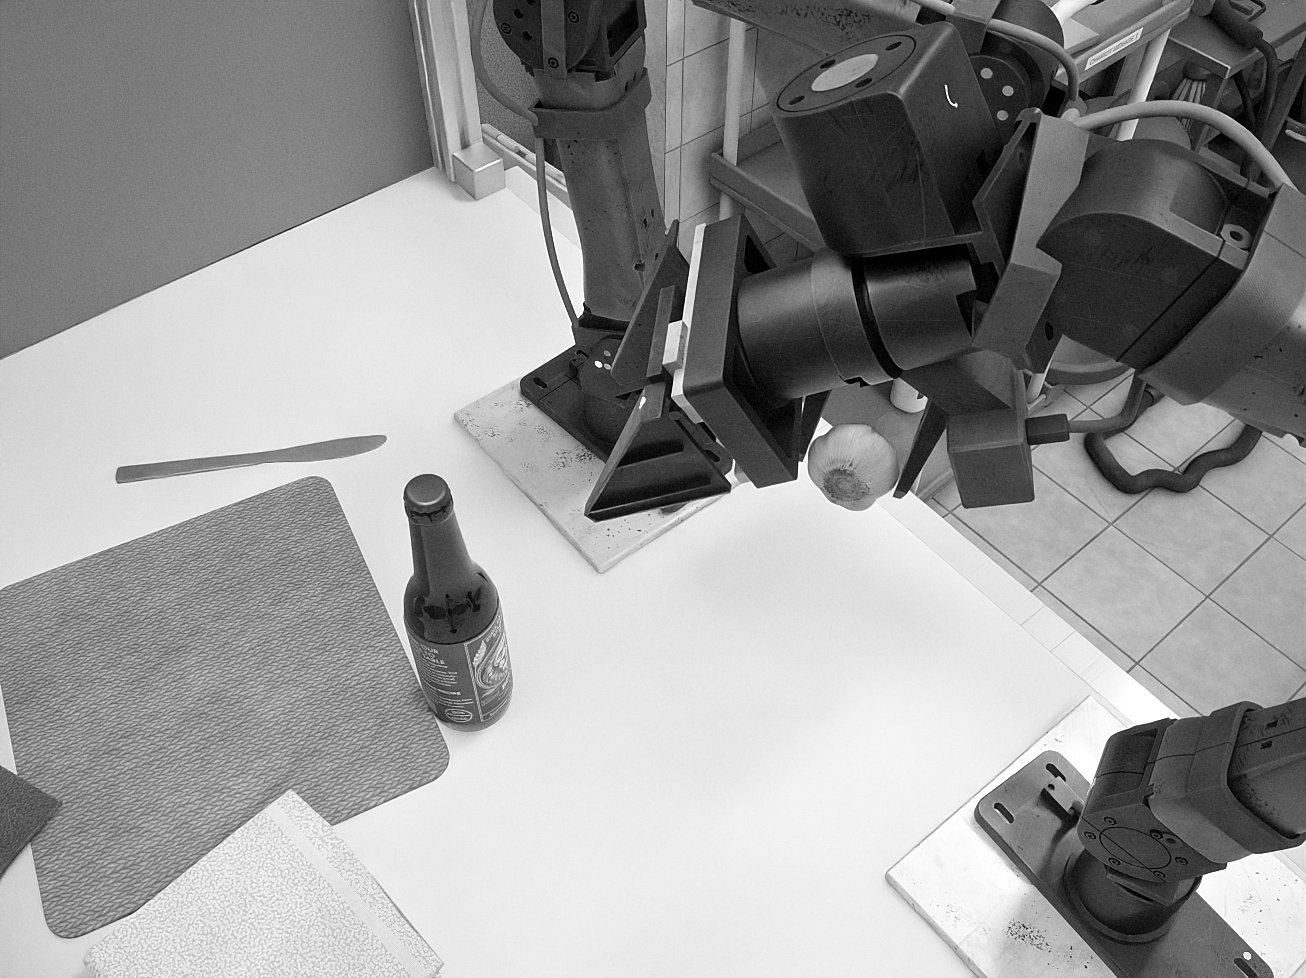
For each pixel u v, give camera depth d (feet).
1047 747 2.584
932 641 2.794
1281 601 6.381
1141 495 6.857
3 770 2.513
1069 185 1.356
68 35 2.957
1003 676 2.733
